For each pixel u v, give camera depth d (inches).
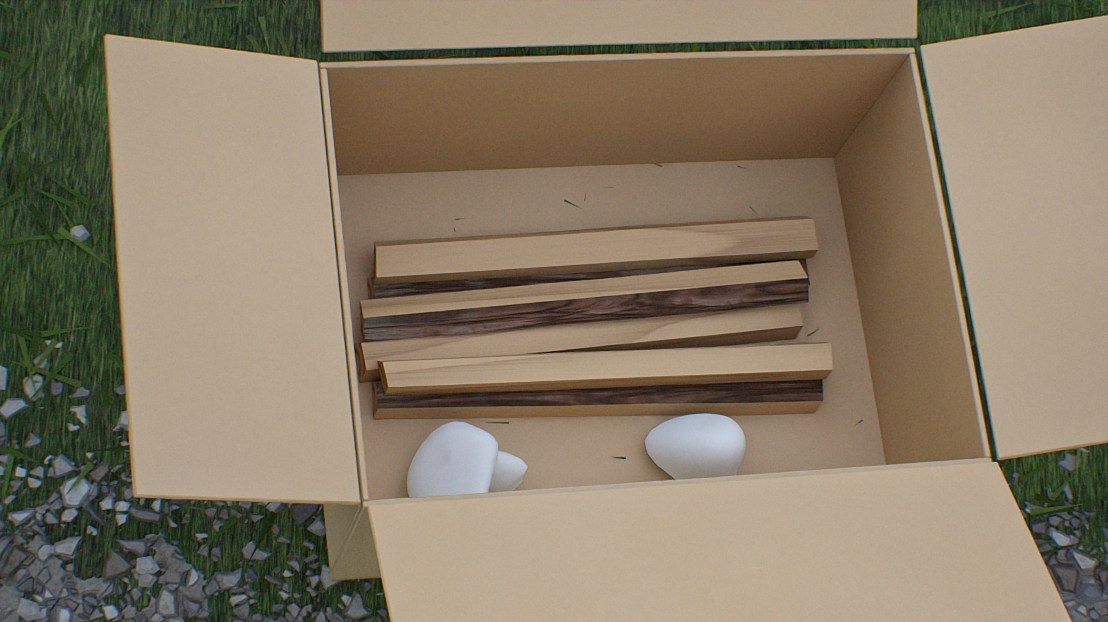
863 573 50.52
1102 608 60.19
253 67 52.99
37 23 59.98
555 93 56.97
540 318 58.70
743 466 59.45
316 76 53.77
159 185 50.77
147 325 49.51
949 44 57.04
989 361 54.56
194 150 51.50
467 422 58.45
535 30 54.84
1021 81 56.51
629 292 59.06
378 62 54.42
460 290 58.93
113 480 56.41
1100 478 61.42
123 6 60.60
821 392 59.84
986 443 54.14
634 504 51.35
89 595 55.37
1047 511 60.74
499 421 58.62
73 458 56.40
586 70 55.98
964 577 50.75
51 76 59.57
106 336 57.57
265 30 61.03
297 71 53.55
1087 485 61.28
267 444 49.99
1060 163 55.76
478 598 48.81
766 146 61.61
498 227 60.35
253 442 49.84
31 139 58.90
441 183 60.46
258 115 52.63
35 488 55.98
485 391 58.09
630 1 55.24
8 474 55.90
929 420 57.20
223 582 56.10
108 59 51.18
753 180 62.19
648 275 59.59
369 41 54.02
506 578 49.32
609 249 59.38
